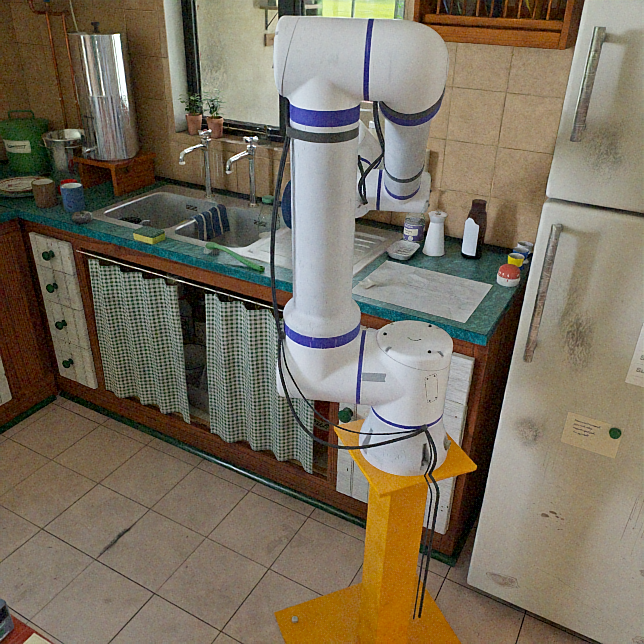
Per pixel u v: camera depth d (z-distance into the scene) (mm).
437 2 1742
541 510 1706
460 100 1996
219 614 1904
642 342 1379
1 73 2827
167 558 2081
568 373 1497
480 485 2292
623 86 1193
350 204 1093
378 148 1592
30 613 1893
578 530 1674
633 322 1371
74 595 1950
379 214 2313
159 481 2395
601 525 1632
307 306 1191
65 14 2611
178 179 2725
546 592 1821
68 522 2207
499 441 1678
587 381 1482
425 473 1302
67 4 2617
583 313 1417
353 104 995
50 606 1915
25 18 2766
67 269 2424
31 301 2601
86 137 2517
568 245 1370
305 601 1951
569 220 1346
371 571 1594
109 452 2532
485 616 1919
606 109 1223
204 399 2505
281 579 2020
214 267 2008
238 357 2188
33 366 2698
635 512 1567
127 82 2457
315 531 2197
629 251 1313
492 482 1748
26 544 2119
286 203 2152
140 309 2342
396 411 1274
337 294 1176
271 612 1915
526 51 1844
